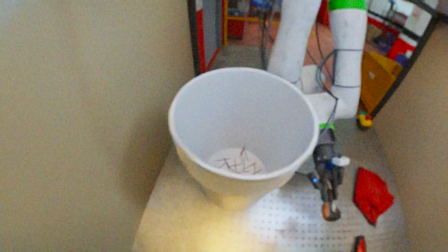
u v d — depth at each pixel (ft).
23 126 0.402
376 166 1.993
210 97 1.459
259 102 1.553
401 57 6.869
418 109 1.489
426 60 1.278
